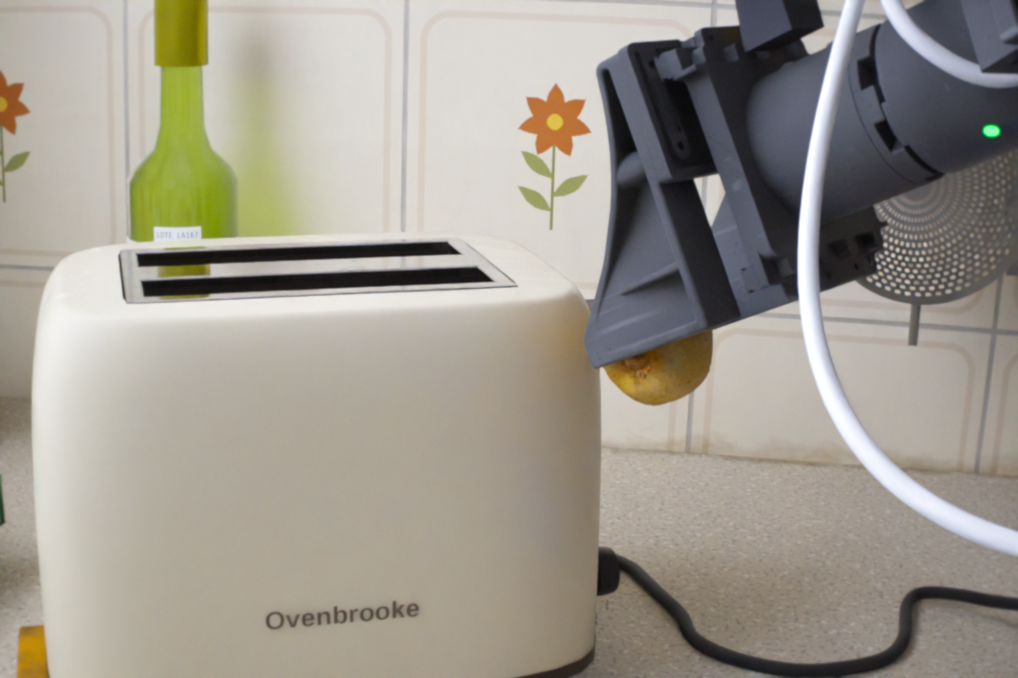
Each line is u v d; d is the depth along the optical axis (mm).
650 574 796
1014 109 428
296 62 957
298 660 603
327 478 586
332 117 963
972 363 942
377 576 603
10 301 1037
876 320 944
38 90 989
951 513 334
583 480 630
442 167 961
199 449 568
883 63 452
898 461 968
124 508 568
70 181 1004
